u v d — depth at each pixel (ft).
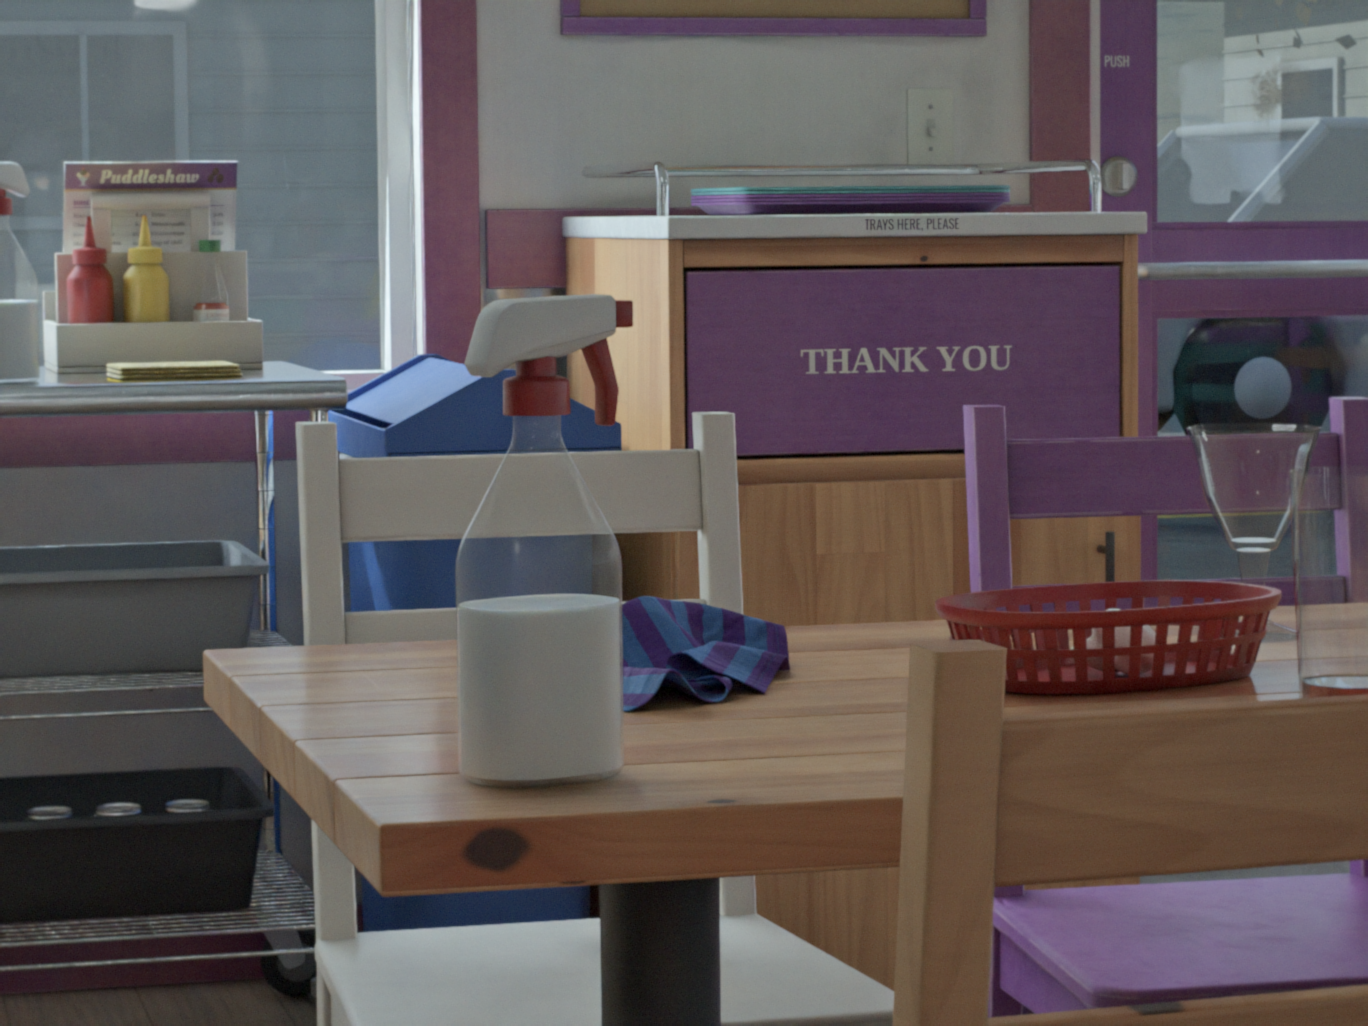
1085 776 4.659
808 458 14.501
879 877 14.654
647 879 5.992
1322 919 9.710
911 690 4.616
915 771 4.612
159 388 13.624
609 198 16.212
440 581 14.355
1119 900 10.014
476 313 16.039
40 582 13.880
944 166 16.413
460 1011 8.701
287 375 14.109
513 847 5.927
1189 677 7.428
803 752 6.603
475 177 15.987
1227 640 7.460
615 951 7.223
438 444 14.227
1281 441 10.362
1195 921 9.705
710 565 9.899
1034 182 16.664
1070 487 10.225
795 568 14.453
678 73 16.246
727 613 7.875
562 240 16.112
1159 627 7.350
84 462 15.637
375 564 14.816
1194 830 4.727
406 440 14.193
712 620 7.854
